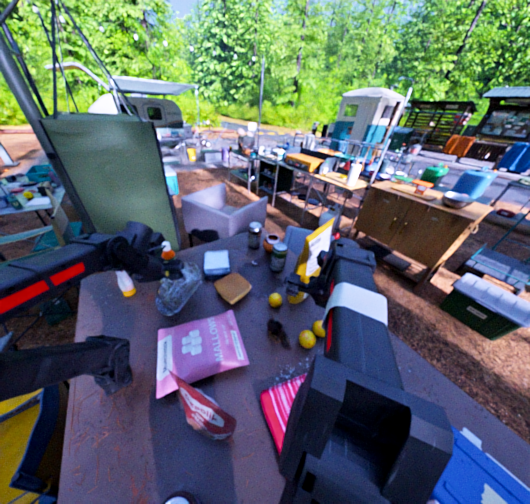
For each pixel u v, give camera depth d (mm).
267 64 21896
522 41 14648
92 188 691
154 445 391
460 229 1573
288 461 149
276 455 390
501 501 302
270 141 10911
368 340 173
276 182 3418
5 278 237
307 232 1368
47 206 1740
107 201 736
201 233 2088
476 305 1690
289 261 889
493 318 1617
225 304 677
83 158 635
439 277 2321
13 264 262
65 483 347
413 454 120
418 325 1768
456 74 14221
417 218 1797
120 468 365
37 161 5228
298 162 2924
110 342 404
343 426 162
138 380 480
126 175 722
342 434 156
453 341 1659
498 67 15360
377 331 183
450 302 1846
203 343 494
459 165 8261
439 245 1715
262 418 435
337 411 132
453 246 1731
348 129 6278
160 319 617
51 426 699
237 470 371
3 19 549
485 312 1653
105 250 359
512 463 400
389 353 164
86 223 899
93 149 634
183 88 5362
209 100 28890
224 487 353
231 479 361
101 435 399
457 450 346
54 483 719
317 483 141
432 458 117
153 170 764
